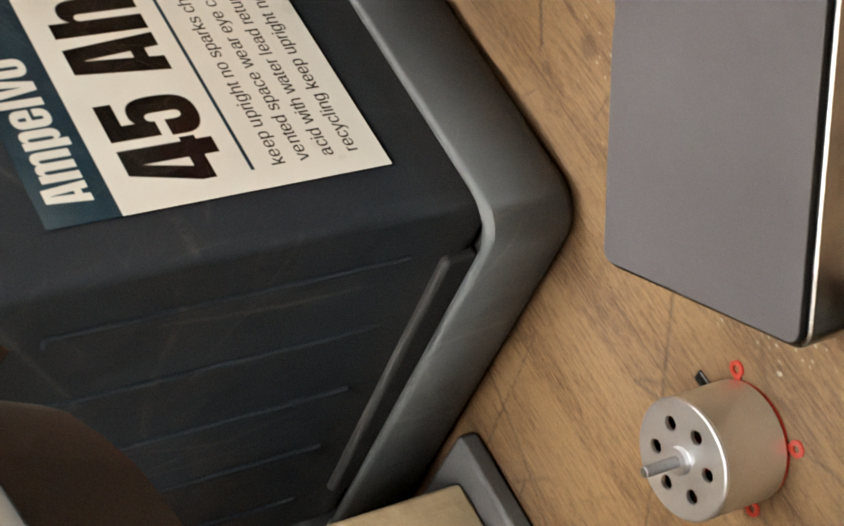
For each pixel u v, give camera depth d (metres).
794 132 0.356
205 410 0.500
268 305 0.471
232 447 0.526
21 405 0.114
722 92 0.372
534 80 0.473
